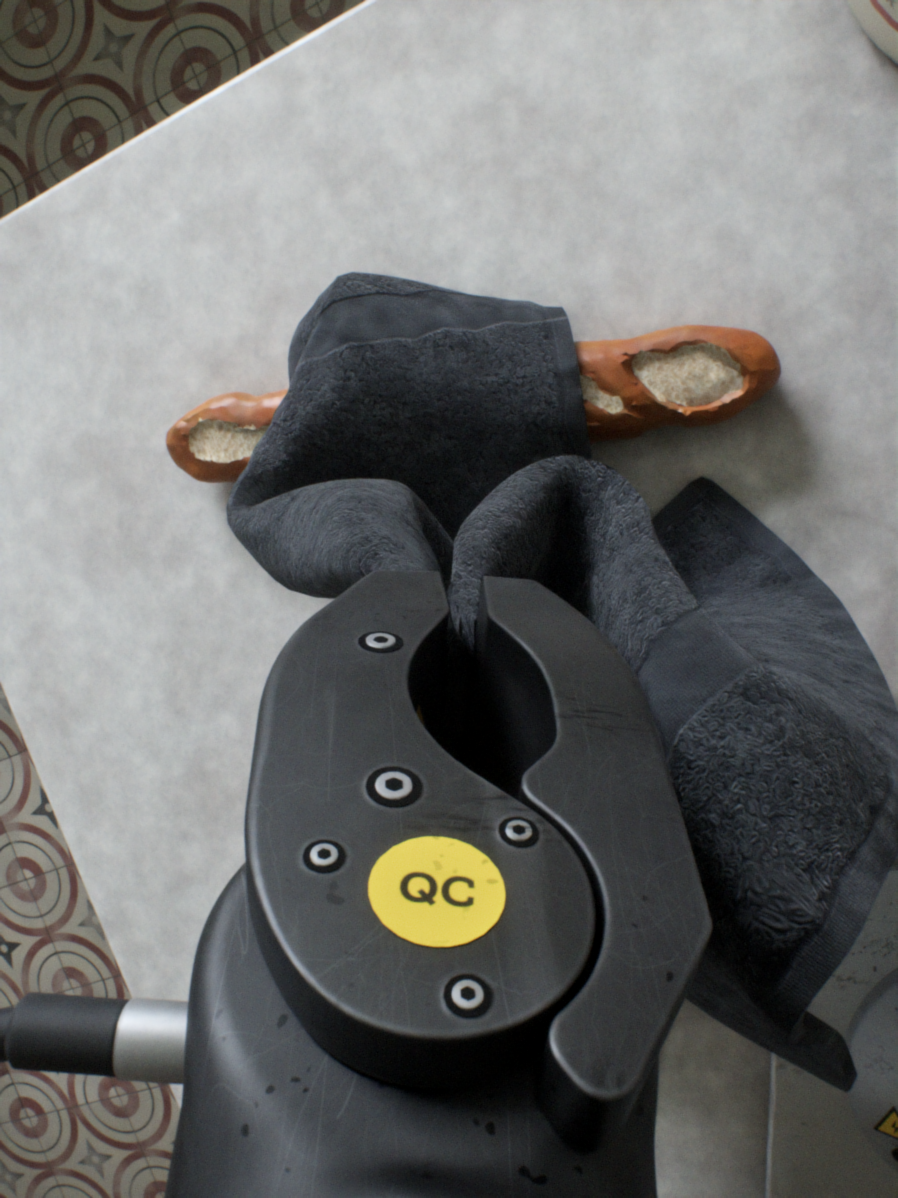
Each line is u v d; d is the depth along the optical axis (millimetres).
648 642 212
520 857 129
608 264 366
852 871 183
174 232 408
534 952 116
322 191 390
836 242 345
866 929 365
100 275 419
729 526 361
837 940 172
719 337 338
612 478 254
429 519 352
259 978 122
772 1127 384
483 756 201
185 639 431
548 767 144
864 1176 377
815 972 170
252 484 354
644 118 356
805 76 341
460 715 219
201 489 420
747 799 187
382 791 136
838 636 293
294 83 387
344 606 186
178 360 415
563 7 358
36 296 428
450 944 115
